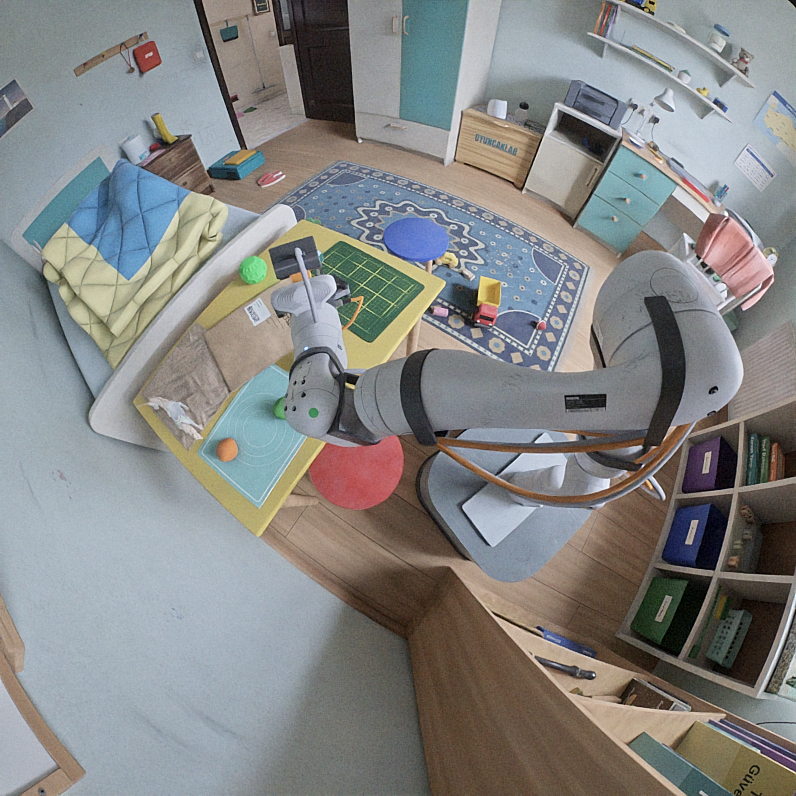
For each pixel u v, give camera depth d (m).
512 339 1.214
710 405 0.103
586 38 0.544
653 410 0.122
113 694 0.122
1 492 0.171
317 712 0.314
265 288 0.674
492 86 1.251
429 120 1.400
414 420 0.217
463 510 0.719
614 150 1.015
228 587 0.522
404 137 1.615
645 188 0.954
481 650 0.433
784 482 0.372
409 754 0.280
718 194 0.782
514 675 0.310
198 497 0.823
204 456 0.538
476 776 0.173
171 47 0.585
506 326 1.235
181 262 0.685
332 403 0.271
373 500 0.729
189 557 0.515
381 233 1.418
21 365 0.398
